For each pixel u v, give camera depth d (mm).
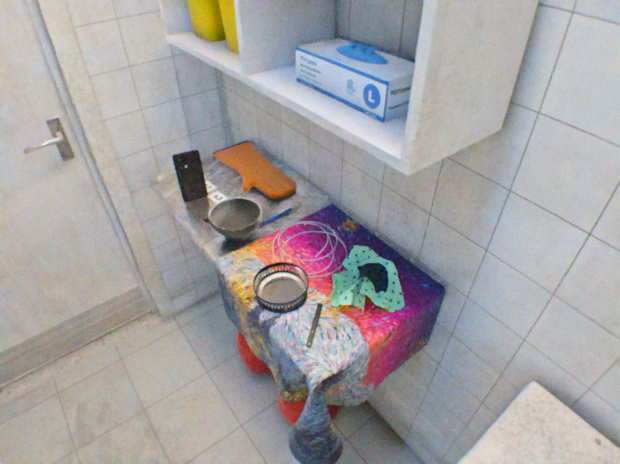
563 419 705
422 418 1278
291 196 1168
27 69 1089
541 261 683
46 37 1062
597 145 528
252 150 1338
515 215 690
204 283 1952
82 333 1731
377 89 590
